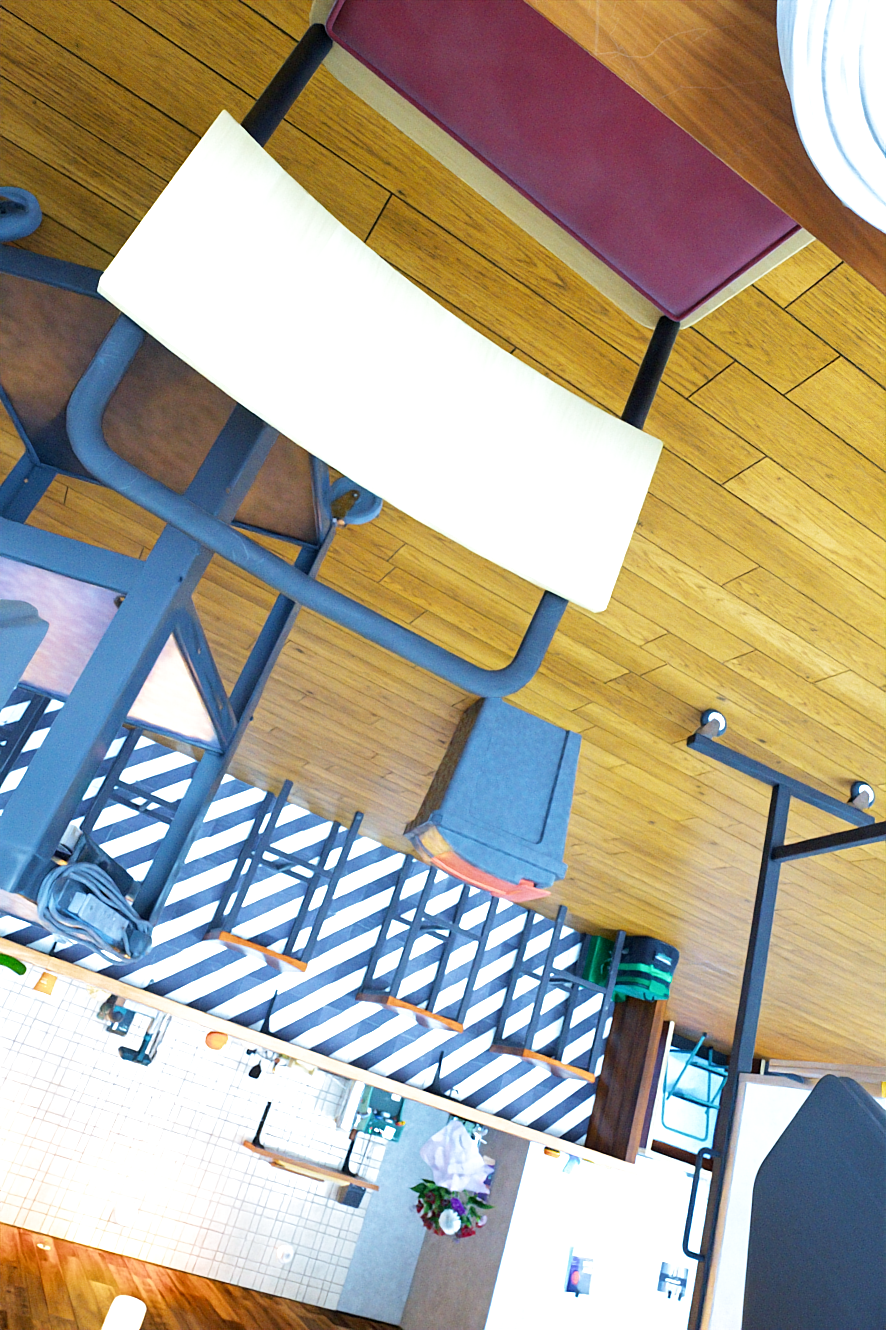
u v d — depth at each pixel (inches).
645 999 173.45
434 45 25.02
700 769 103.91
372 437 25.12
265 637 68.27
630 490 28.05
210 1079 247.05
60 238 61.18
